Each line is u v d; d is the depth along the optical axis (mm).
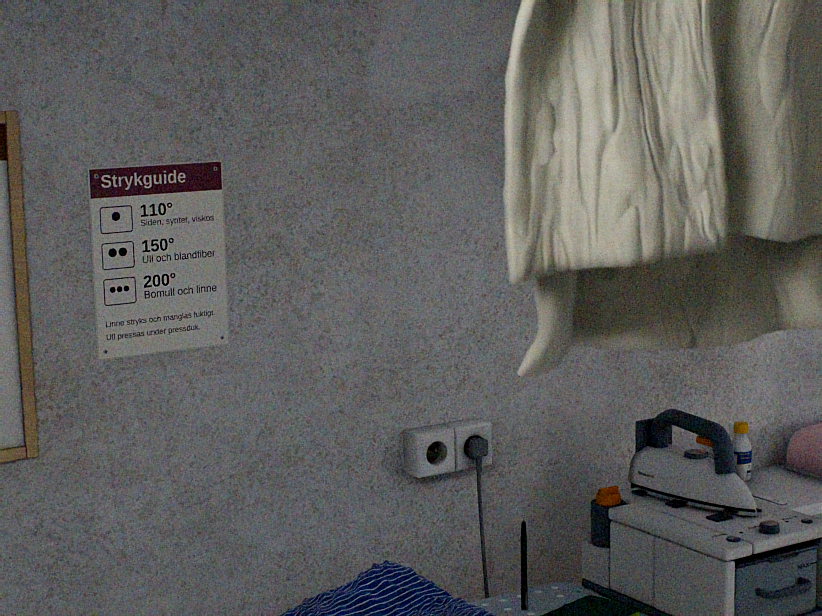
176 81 2332
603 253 894
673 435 2942
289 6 2415
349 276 2530
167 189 2342
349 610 2378
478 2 2596
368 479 2596
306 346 2503
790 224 975
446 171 2603
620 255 890
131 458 2367
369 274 2549
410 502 2646
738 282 989
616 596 2627
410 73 2544
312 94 2454
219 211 2392
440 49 2568
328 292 2513
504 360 2713
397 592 2419
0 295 2222
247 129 2403
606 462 2863
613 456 2870
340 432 2556
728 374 2998
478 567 2738
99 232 2294
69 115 2251
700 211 917
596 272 980
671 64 906
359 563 2606
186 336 2388
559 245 902
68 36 2236
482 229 2656
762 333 1013
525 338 2731
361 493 2592
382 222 2550
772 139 956
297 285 2481
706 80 908
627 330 984
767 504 2618
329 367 2530
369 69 2503
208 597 2465
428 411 2642
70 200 2267
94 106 2269
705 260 984
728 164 961
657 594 2534
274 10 2402
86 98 2261
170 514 2413
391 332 2585
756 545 2416
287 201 2454
